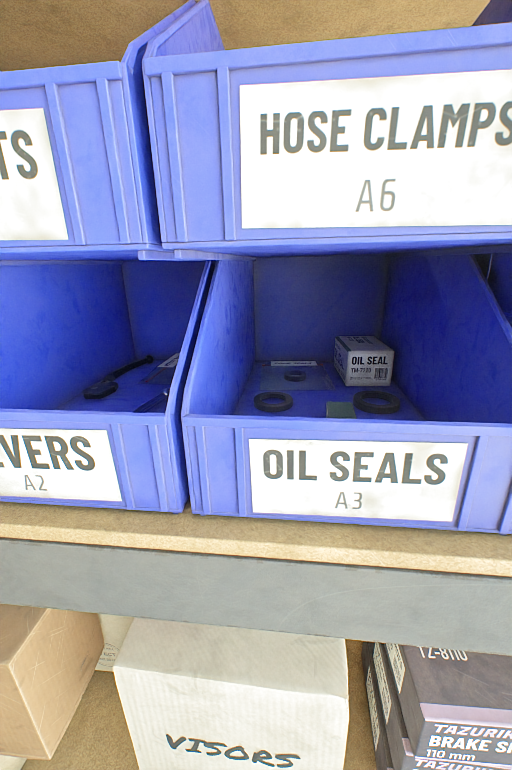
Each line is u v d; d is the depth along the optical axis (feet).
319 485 0.677
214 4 1.328
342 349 1.502
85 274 1.459
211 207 0.522
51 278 1.255
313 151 0.479
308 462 0.661
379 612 0.705
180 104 0.479
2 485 0.775
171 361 1.641
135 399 1.363
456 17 1.430
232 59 0.448
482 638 0.698
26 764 1.426
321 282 1.678
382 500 0.672
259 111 0.469
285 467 0.671
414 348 1.245
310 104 0.460
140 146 0.518
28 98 0.498
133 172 0.518
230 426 0.646
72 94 0.490
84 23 1.415
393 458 0.637
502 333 0.721
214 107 0.476
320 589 0.701
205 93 0.471
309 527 0.721
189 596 0.754
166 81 0.465
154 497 0.739
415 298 1.244
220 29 1.470
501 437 0.600
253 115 0.472
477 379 0.816
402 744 1.137
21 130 0.511
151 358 1.831
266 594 0.724
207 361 0.820
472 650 0.713
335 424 0.619
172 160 0.499
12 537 0.762
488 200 0.476
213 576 0.723
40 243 0.571
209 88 0.469
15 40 1.511
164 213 0.534
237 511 0.727
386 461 0.641
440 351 1.024
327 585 0.695
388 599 0.689
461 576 0.648
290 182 0.496
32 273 1.164
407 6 1.361
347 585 0.688
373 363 1.407
